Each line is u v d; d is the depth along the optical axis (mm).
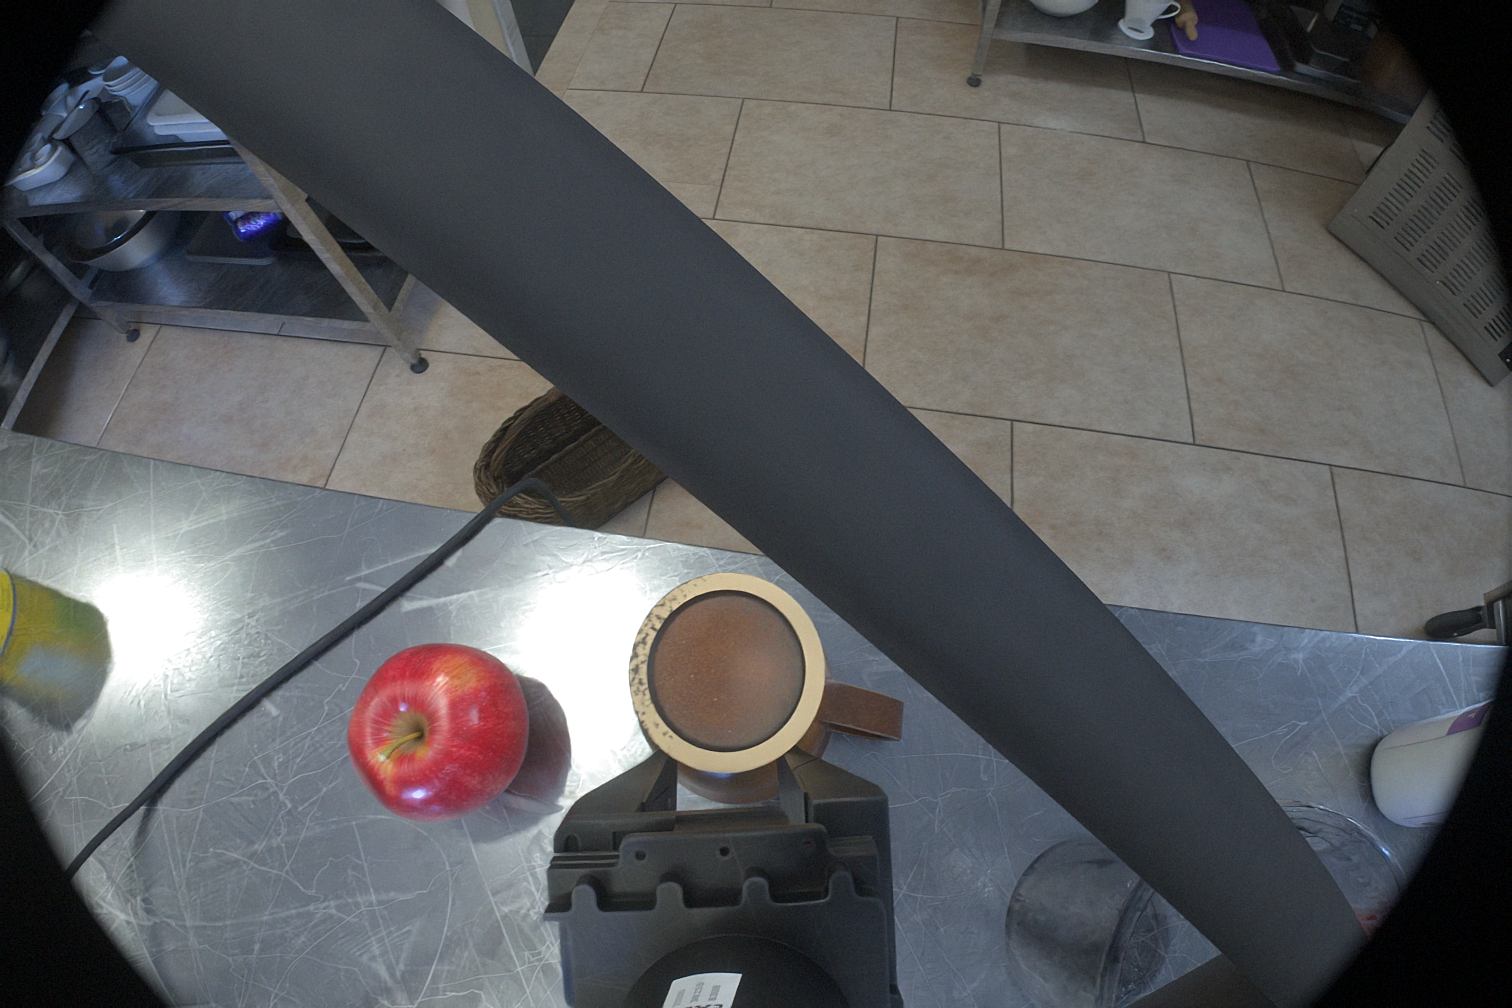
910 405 1423
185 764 324
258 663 347
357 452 1430
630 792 190
